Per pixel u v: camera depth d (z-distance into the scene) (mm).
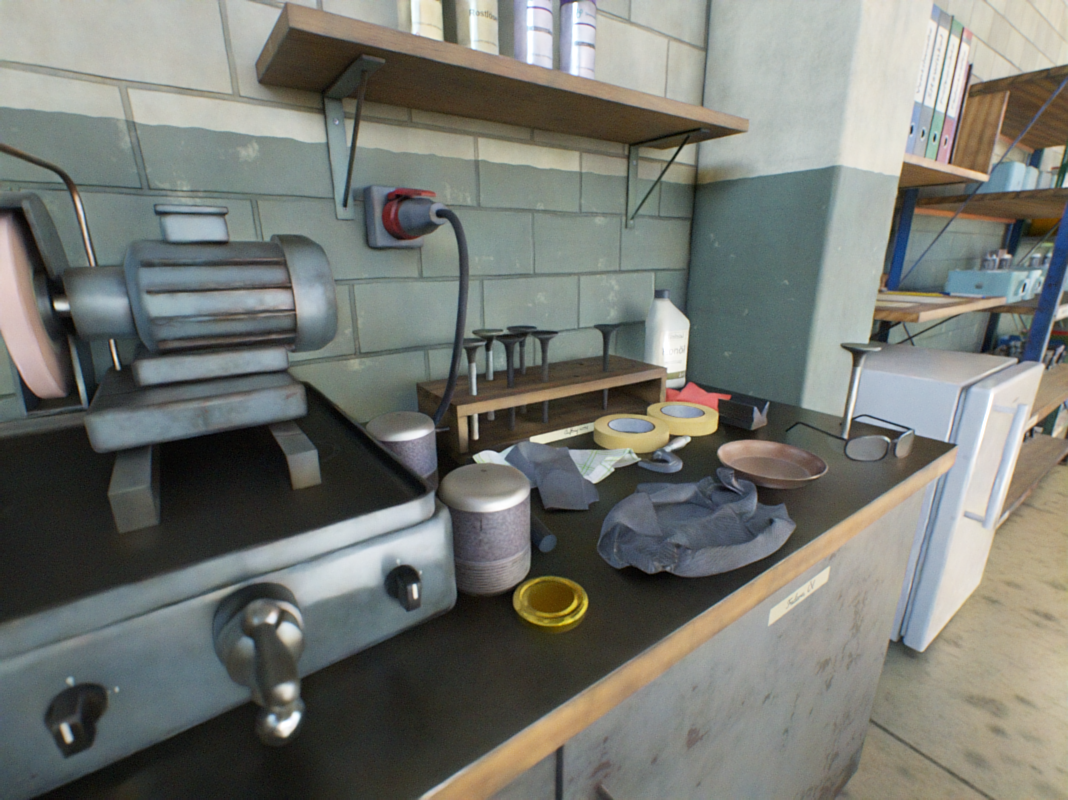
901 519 833
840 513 627
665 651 432
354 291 838
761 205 1130
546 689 377
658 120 907
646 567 501
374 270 849
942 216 2191
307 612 369
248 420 488
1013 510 2146
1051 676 1423
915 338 2422
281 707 234
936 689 1384
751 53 1089
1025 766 1176
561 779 430
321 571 368
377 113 795
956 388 1277
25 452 532
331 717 355
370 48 582
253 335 542
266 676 237
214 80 669
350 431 575
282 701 233
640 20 1048
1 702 276
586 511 636
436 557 426
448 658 406
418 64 632
